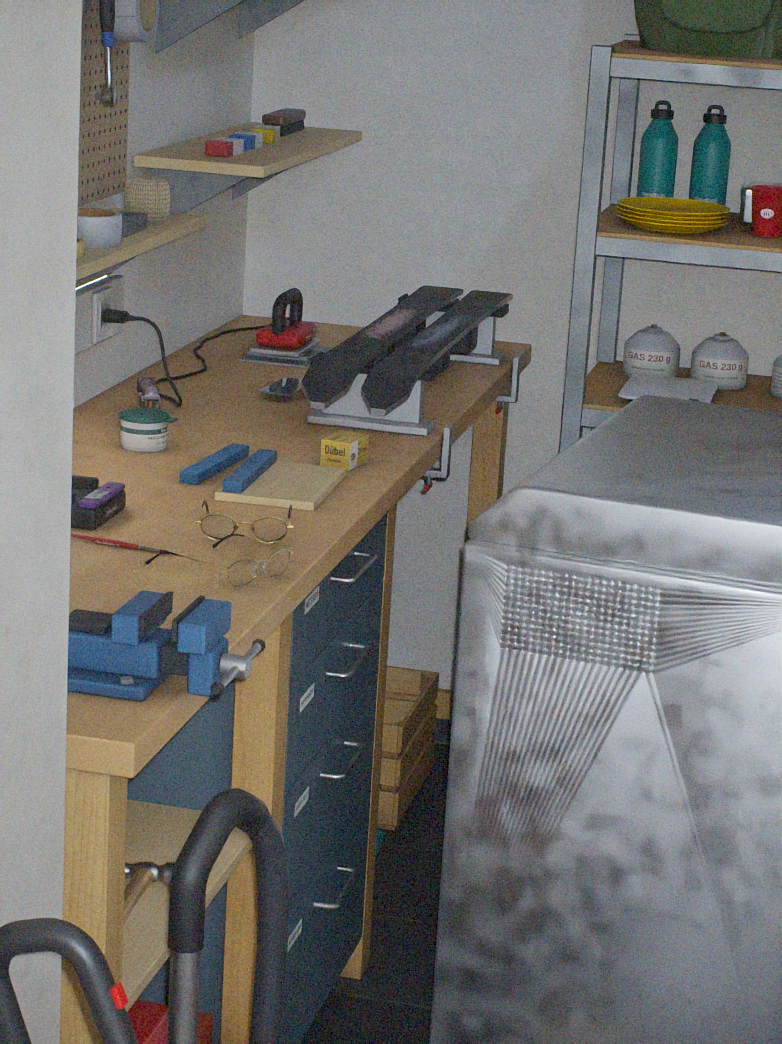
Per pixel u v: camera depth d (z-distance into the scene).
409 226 4.698
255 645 2.618
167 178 4.128
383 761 4.454
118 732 2.443
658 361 4.468
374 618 3.644
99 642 2.557
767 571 3.167
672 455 3.496
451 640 4.903
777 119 4.473
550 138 4.586
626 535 3.227
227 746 3.200
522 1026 3.453
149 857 3.005
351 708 3.566
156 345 4.297
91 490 3.265
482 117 4.607
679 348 4.498
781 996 3.293
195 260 4.468
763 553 3.163
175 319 4.390
